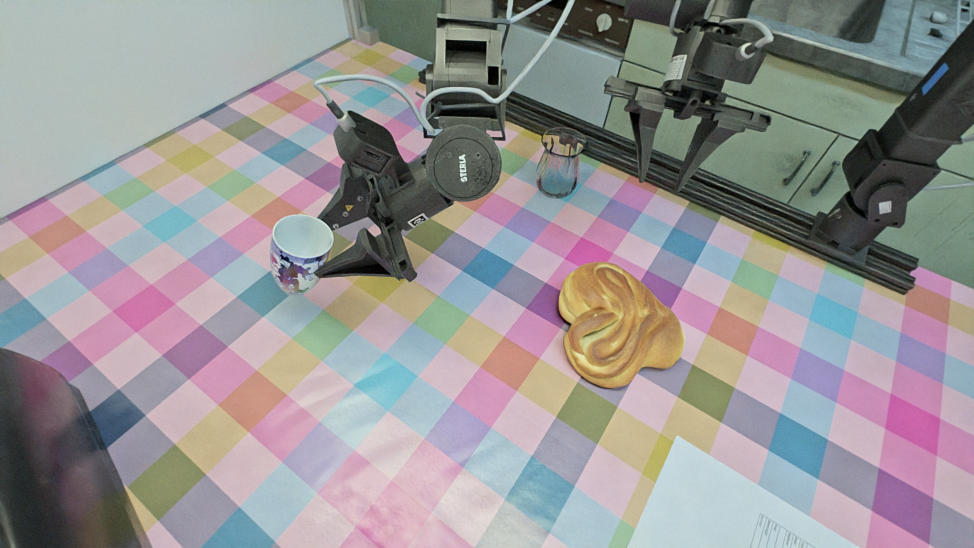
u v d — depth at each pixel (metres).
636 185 0.729
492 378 0.522
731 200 0.686
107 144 0.700
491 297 0.589
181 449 0.463
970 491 0.468
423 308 0.575
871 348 0.565
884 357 0.558
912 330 0.583
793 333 0.574
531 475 0.461
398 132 0.787
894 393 0.530
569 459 0.472
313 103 0.828
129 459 0.456
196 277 0.590
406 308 0.574
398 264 0.432
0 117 0.587
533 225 0.668
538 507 0.444
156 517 0.426
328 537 0.422
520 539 0.427
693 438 0.490
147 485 0.442
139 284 0.580
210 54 0.761
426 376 0.521
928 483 0.471
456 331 0.557
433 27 1.674
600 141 0.781
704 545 0.429
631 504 0.449
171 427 0.476
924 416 0.515
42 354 0.519
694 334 0.567
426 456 0.468
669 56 1.291
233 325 0.550
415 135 0.784
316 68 0.899
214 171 0.711
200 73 0.762
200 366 0.517
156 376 0.508
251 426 0.480
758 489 0.461
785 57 1.143
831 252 0.628
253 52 0.820
